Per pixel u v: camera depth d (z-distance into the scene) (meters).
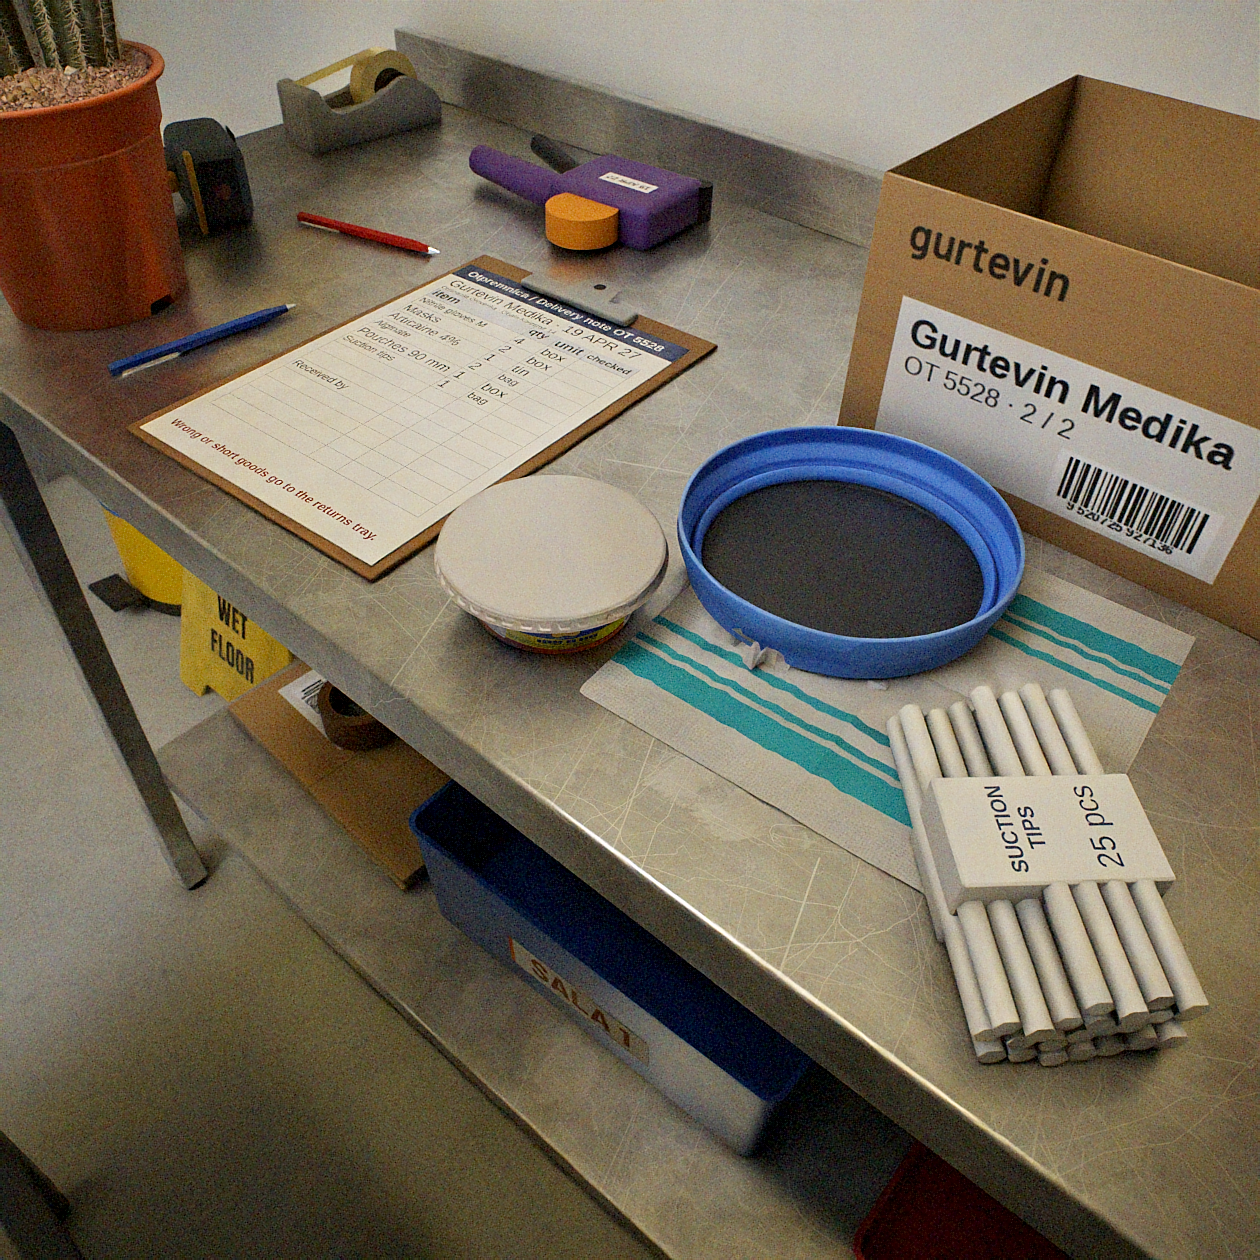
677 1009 1.080
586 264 0.840
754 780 0.469
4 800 1.537
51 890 1.431
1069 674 0.522
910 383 0.605
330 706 1.274
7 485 0.967
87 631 1.109
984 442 0.592
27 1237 0.929
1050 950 0.376
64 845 1.484
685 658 0.522
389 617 0.540
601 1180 0.961
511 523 0.532
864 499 0.616
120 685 1.176
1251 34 0.655
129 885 1.441
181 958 1.365
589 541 0.523
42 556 1.028
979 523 0.585
